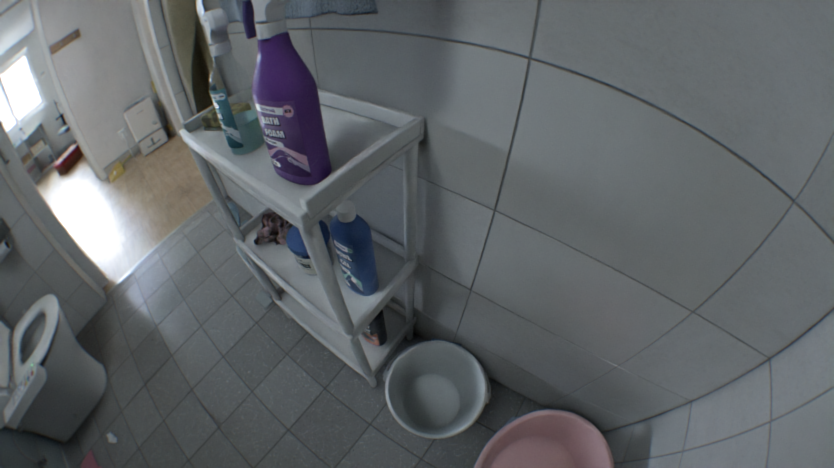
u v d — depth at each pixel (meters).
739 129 0.174
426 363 0.865
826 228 0.108
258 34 0.235
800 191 0.134
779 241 0.178
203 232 1.358
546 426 0.566
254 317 1.053
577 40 0.248
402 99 0.444
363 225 0.509
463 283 0.660
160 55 0.871
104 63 1.344
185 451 0.638
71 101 1.193
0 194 0.330
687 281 0.313
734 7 0.109
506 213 0.466
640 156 0.280
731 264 0.249
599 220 0.366
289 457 0.707
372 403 0.861
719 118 0.187
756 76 0.130
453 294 0.714
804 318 0.159
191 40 0.566
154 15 0.727
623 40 0.217
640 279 0.370
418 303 0.861
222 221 1.417
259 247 0.719
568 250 0.431
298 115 0.287
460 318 0.771
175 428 0.686
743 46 0.125
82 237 1.281
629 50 0.219
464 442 0.772
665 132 0.243
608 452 0.458
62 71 0.985
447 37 0.335
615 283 0.406
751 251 0.218
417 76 0.401
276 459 0.695
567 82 0.287
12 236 0.418
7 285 0.393
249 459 0.678
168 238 1.318
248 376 0.884
